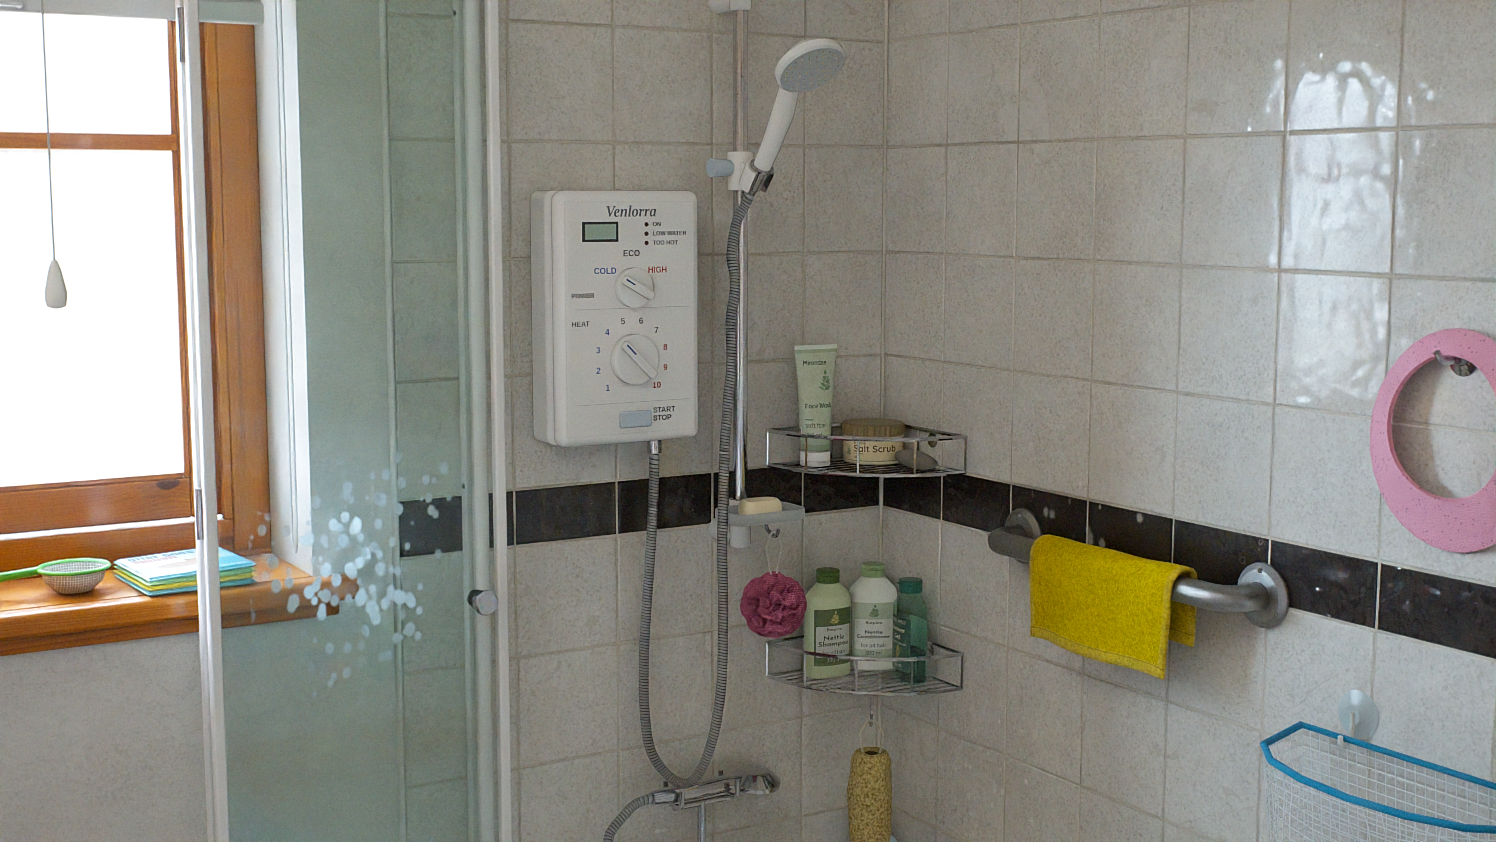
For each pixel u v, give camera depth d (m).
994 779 2.501
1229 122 2.053
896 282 2.620
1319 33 1.935
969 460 2.502
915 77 2.549
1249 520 2.067
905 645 2.550
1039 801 2.421
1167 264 2.154
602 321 2.308
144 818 2.174
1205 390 2.113
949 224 2.504
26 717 2.089
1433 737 1.869
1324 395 1.962
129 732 2.154
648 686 2.478
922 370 2.581
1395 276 1.874
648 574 2.448
